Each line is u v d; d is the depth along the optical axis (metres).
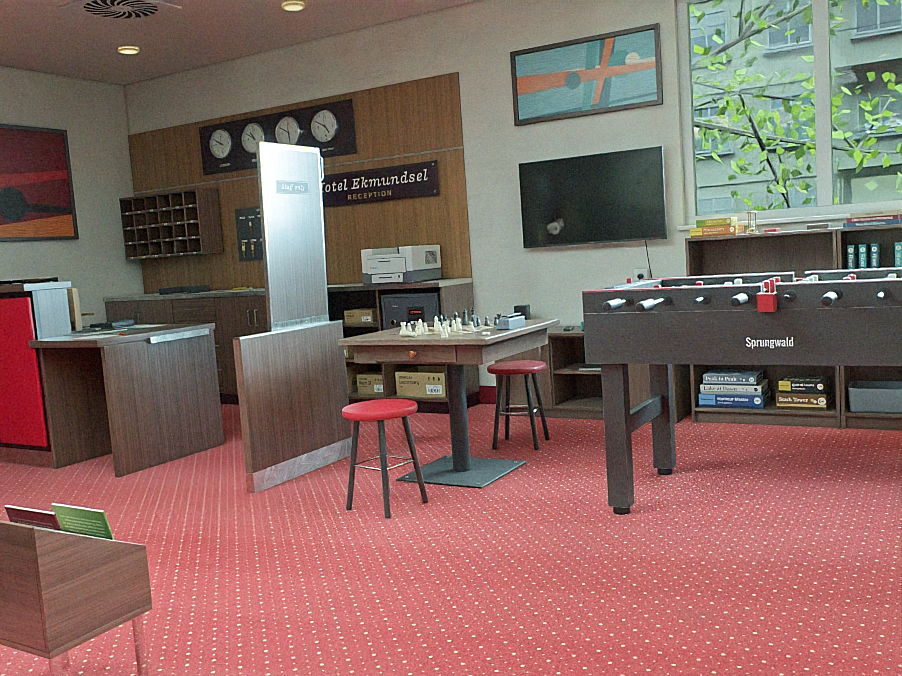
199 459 4.927
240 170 6.943
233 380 6.679
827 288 2.899
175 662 2.402
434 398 5.799
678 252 5.251
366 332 6.513
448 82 5.885
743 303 2.939
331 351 4.632
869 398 4.535
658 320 3.209
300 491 4.096
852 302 2.865
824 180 4.834
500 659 2.290
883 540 2.949
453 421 4.187
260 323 6.462
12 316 4.915
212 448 5.201
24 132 6.703
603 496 3.682
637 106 5.237
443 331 3.770
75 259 7.103
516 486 3.927
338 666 2.314
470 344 3.675
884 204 4.700
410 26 6.005
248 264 7.026
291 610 2.707
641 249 5.366
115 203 7.448
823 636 2.292
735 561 2.855
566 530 3.280
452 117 5.903
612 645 2.325
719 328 3.098
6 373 5.014
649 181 5.207
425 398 5.824
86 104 7.203
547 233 5.588
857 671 2.100
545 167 5.538
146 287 7.682
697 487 3.717
